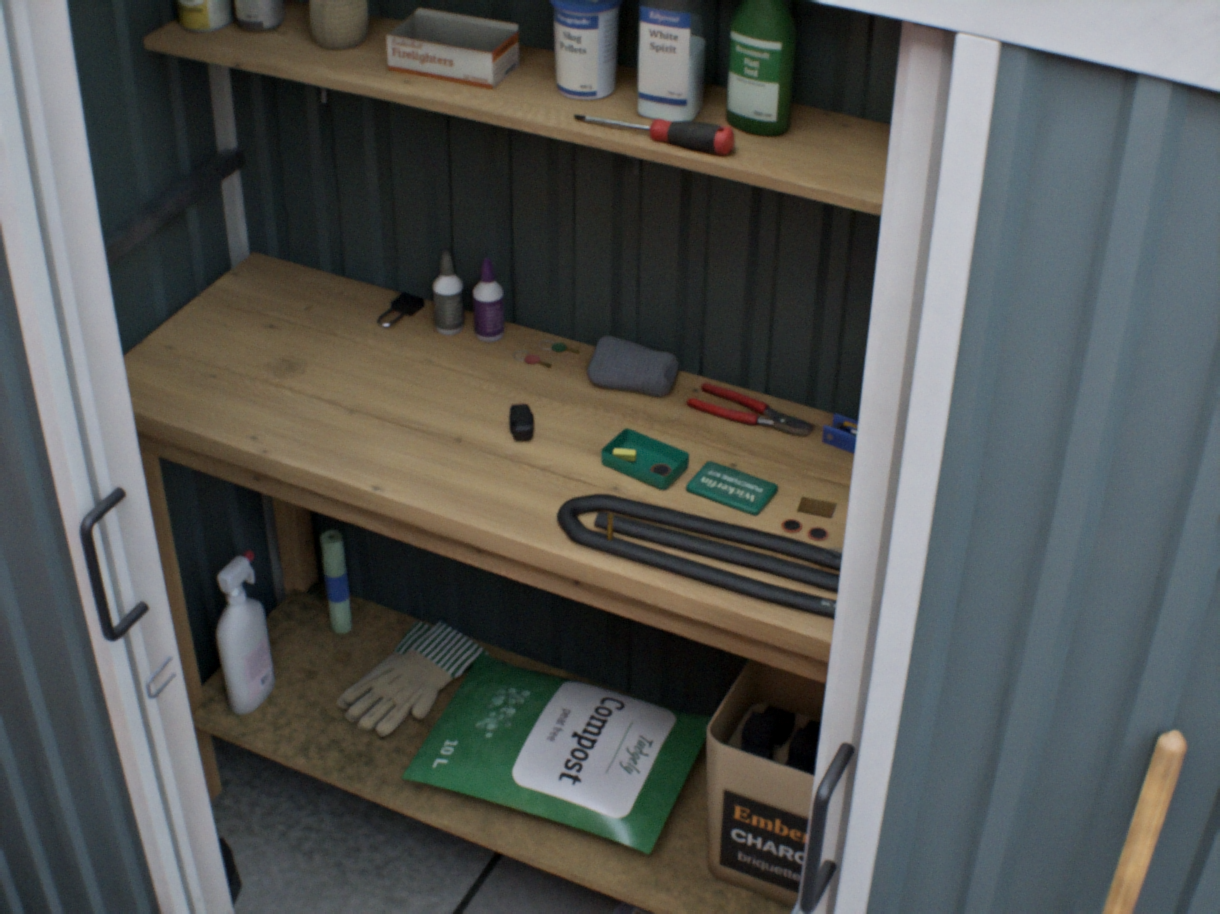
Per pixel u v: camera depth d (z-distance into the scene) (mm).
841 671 1486
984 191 1135
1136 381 1174
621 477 2277
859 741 1530
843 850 1619
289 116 2564
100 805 2127
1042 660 1329
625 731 2674
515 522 2202
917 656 1384
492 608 2965
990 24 1062
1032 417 1228
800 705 2539
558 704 2713
